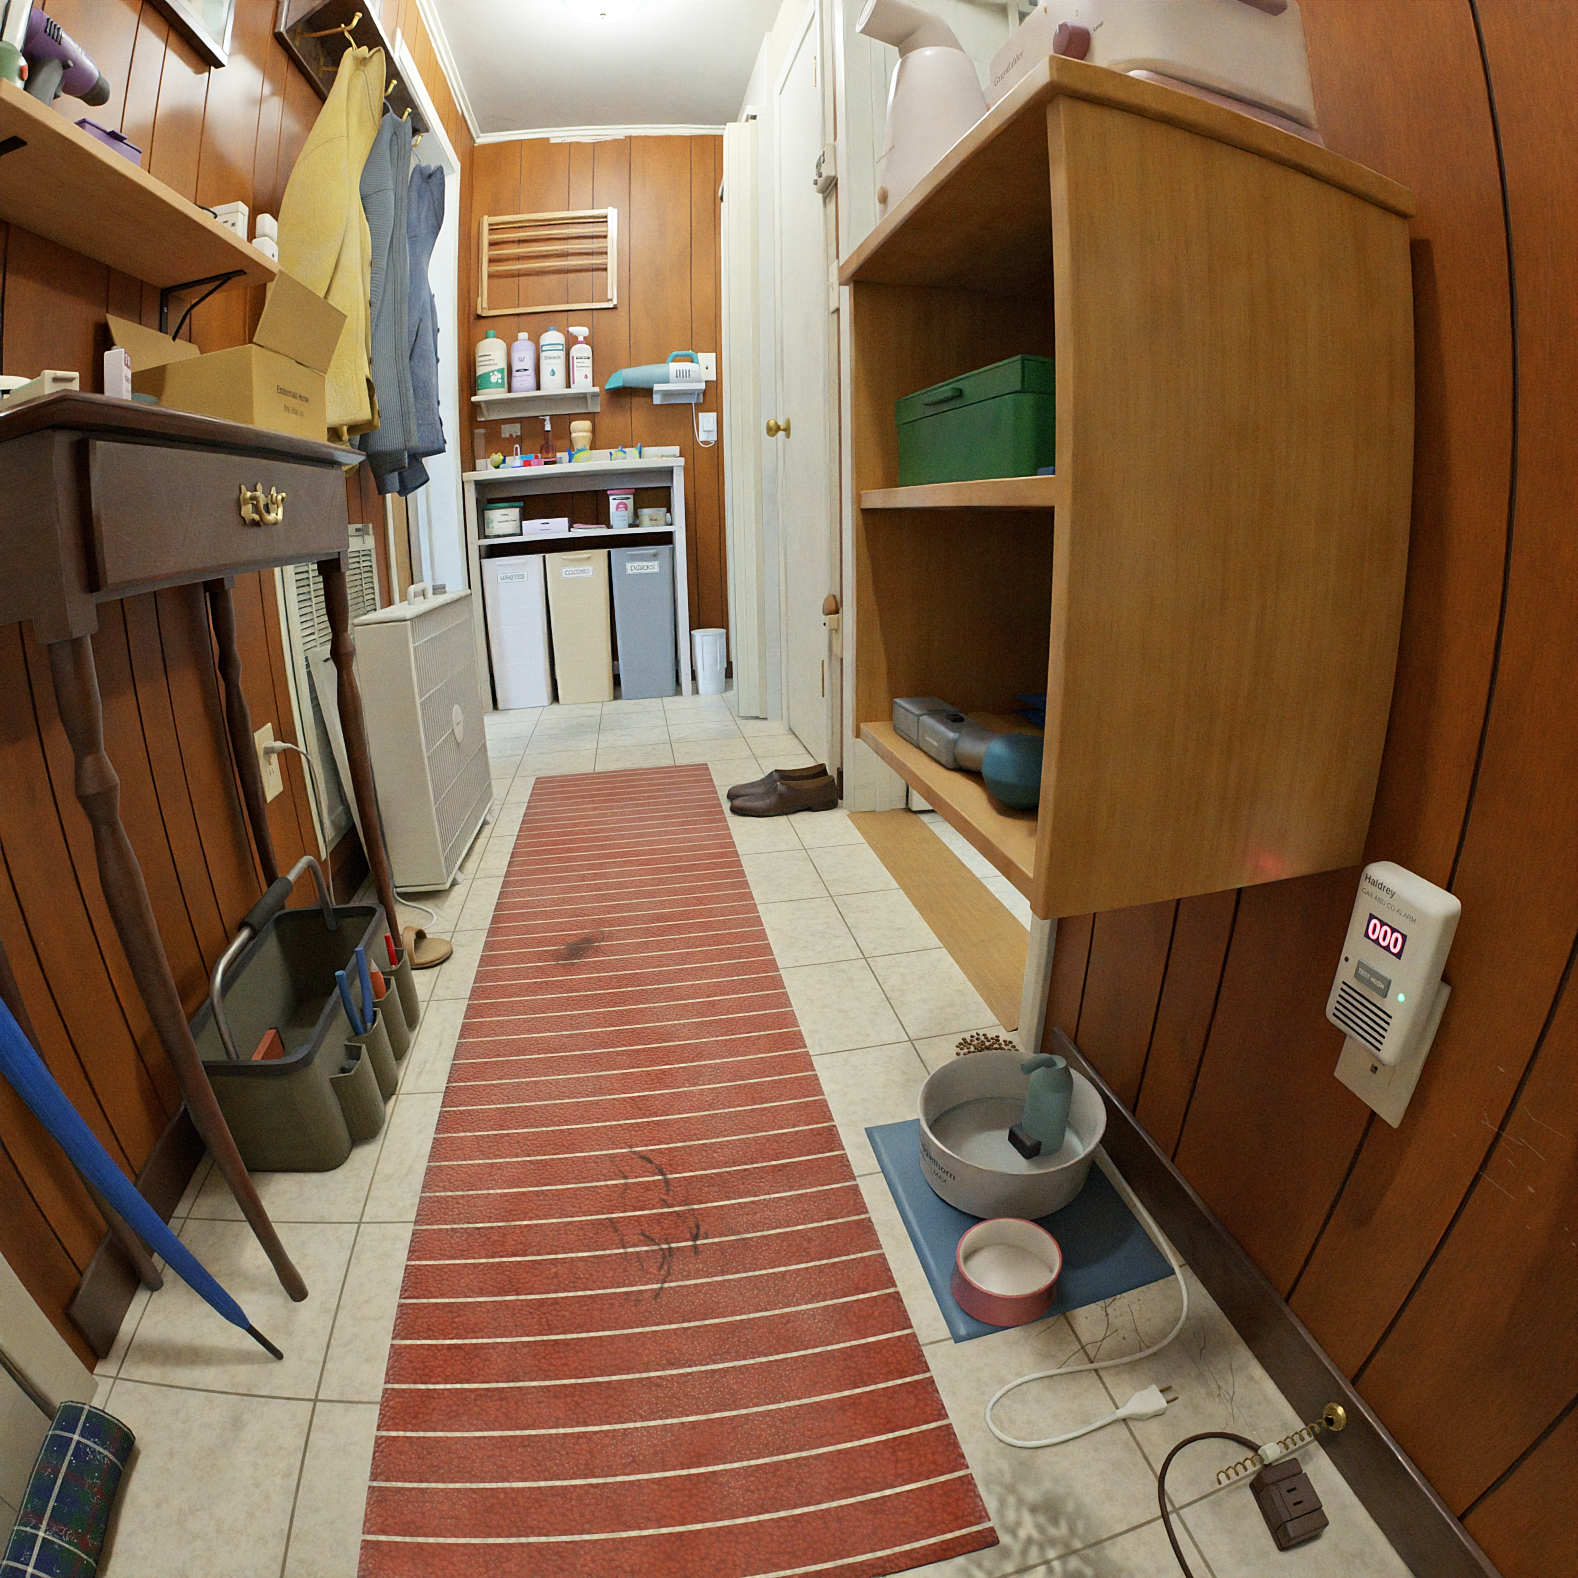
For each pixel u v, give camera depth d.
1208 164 0.315
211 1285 0.508
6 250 0.423
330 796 1.410
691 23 1.882
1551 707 0.335
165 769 0.834
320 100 1.064
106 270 0.594
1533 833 0.353
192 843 0.892
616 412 3.021
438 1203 0.768
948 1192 0.783
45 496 0.368
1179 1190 0.702
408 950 1.232
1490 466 0.348
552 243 2.727
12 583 0.378
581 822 1.855
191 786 0.900
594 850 1.698
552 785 2.116
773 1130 0.906
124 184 0.447
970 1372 0.598
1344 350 0.363
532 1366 0.591
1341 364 0.366
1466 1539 0.302
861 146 1.407
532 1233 0.742
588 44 1.942
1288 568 0.399
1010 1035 1.080
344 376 1.071
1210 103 0.296
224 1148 0.553
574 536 2.867
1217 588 0.393
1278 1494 0.417
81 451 0.389
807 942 1.340
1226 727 0.422
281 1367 0.545
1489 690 0.379
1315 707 0.433
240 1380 0.519
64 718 0.418
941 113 0.515
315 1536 0.401
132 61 0.504
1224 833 0.445
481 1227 0.742
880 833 1.773
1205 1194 0.676
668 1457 0.517
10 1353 0.369
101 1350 0.487
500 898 1.480
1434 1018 0.424
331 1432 0.495
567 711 2.959
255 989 0.964
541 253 2.732
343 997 0.859
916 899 1.474
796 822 1.857
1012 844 0.495
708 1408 0.564
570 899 1.479
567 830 1.808
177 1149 0.729
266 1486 0.429
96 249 0.544
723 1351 0.621
